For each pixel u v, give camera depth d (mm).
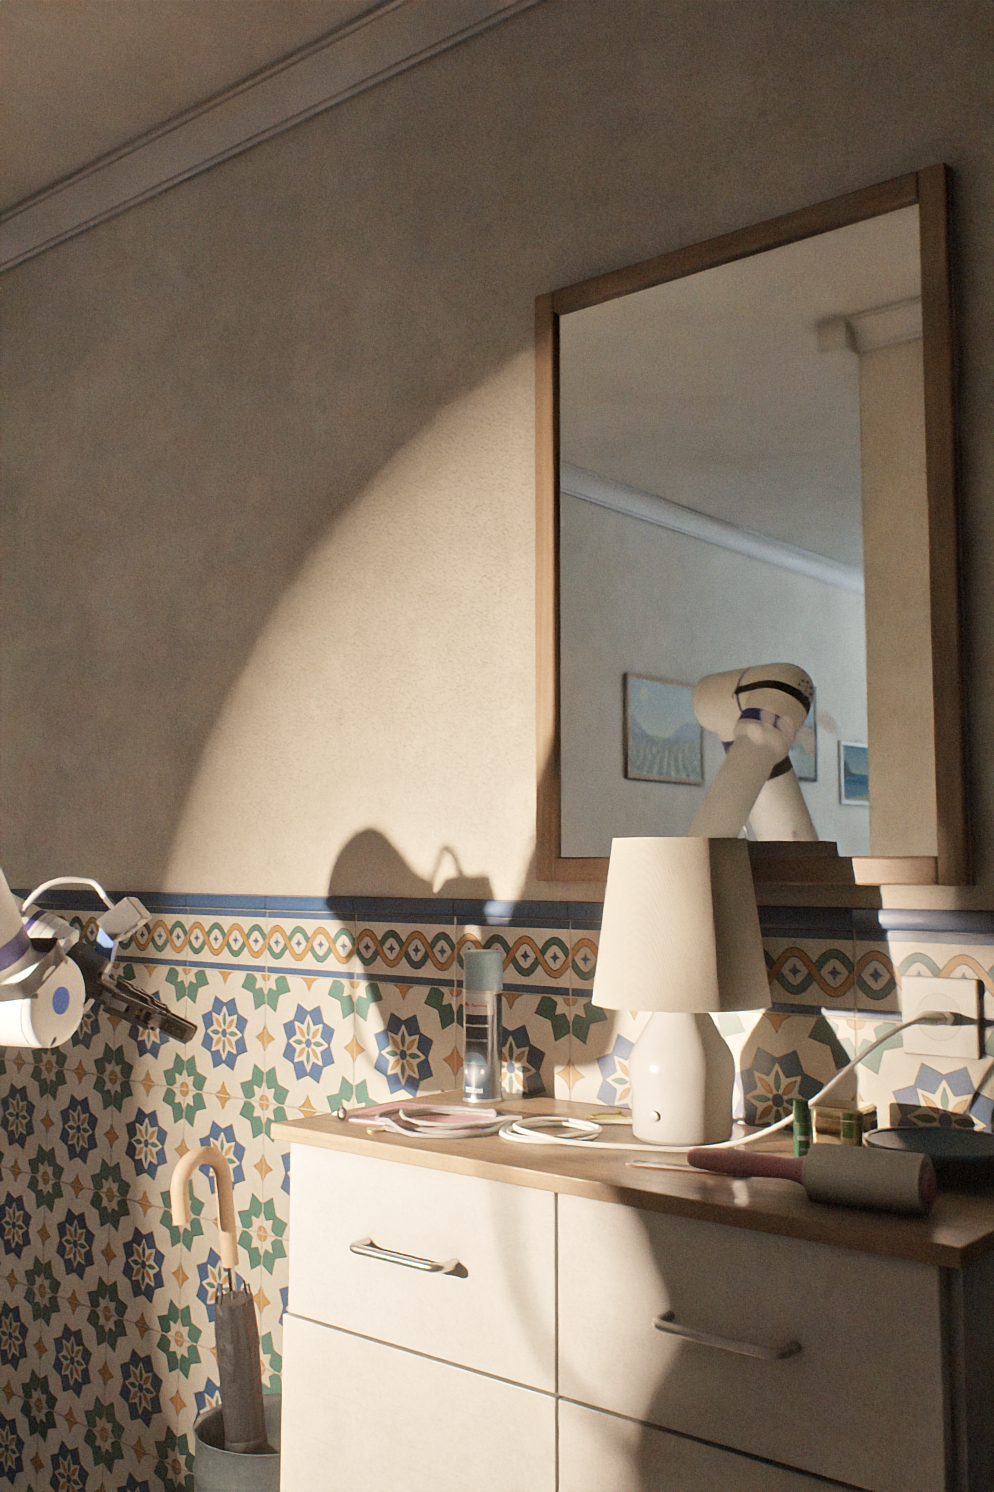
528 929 1889
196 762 2377
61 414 2724
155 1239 2355
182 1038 1637
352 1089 2081
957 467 1537
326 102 2271
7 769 2758
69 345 2724
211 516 2398
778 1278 1226
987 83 1558
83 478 2659
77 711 2617
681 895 1509
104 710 2561
